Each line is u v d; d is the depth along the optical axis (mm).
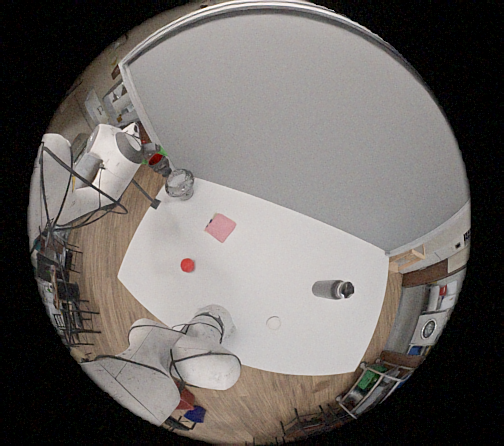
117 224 1458
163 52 124
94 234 1381
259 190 642
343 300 484
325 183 432
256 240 613
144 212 1525
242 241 612
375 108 143
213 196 707
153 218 661
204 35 97
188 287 527
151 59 136
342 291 320
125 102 1961
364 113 174
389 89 75
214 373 128
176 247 599
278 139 366
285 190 565
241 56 163
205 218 657
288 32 75
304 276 544
